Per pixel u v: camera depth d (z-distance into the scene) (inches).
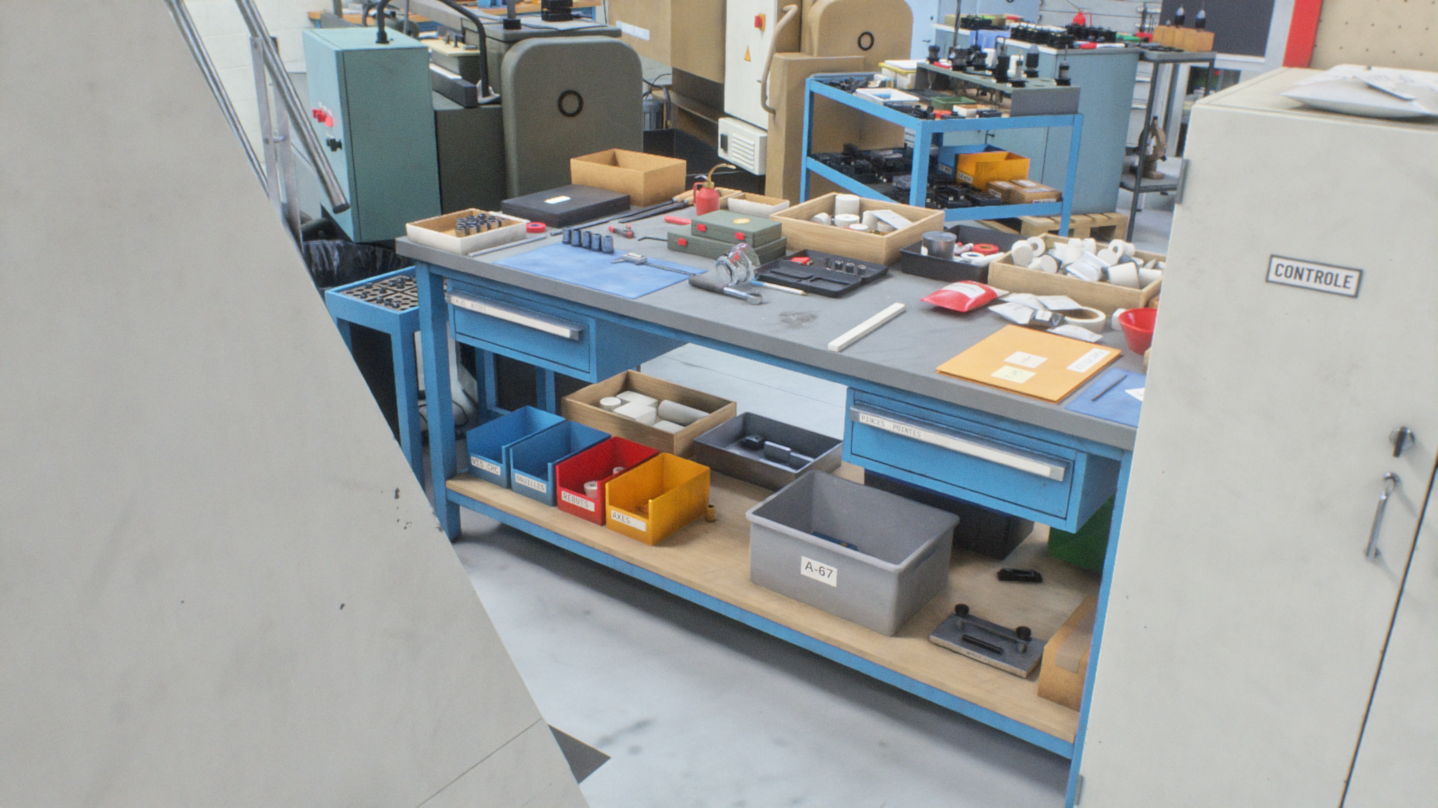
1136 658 74.60
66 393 23.46
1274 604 68.39
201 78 24.12
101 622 25.26
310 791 31.27
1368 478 63.33
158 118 23.60
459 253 114.16
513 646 114.17
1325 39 76.51
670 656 113.19
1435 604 63.29
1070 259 105.53
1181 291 66.09
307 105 296.16
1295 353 63.57
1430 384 60.23
